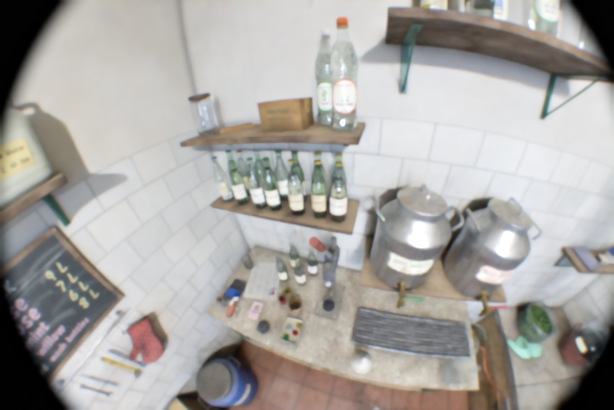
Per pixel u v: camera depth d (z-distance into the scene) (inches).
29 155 6.05
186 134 30.41
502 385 21.54
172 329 29.01
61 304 10.23
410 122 22.15
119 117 17.77
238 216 48.17
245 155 35.05
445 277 25.65
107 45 12.29
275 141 20.00
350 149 27.49
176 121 27.62
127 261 21.39
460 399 30.32
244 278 43.26
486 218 19.48
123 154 19.68
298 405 37.16
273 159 33.40
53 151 10.07
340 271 44.02
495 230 17.67
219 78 26.82
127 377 16.83
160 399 21.64
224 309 35.72
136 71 17.90
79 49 9.14
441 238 19.46
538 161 16.69
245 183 34.38
